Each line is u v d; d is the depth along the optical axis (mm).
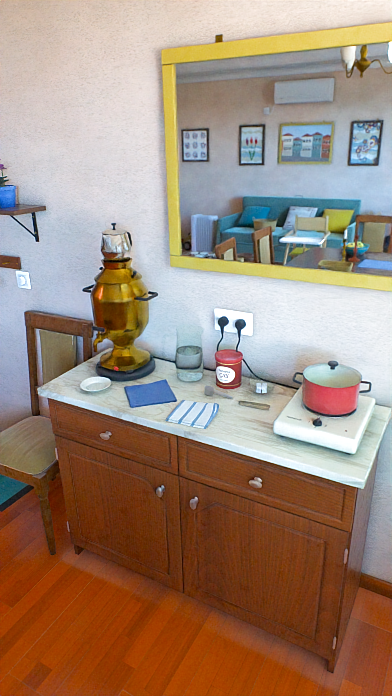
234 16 1496
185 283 1923
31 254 2272
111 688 1672
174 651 1788
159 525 1832
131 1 1631
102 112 1831
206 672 1715
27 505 2524
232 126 1600
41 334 2334
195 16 1550
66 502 2074
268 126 1546
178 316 1996
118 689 1668
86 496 1988
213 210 1738
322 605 1584
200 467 1625
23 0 1823
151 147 1785
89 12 1715
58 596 2015
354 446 1395
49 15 1794
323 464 1393
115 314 1800
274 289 1752
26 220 2211
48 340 2324
